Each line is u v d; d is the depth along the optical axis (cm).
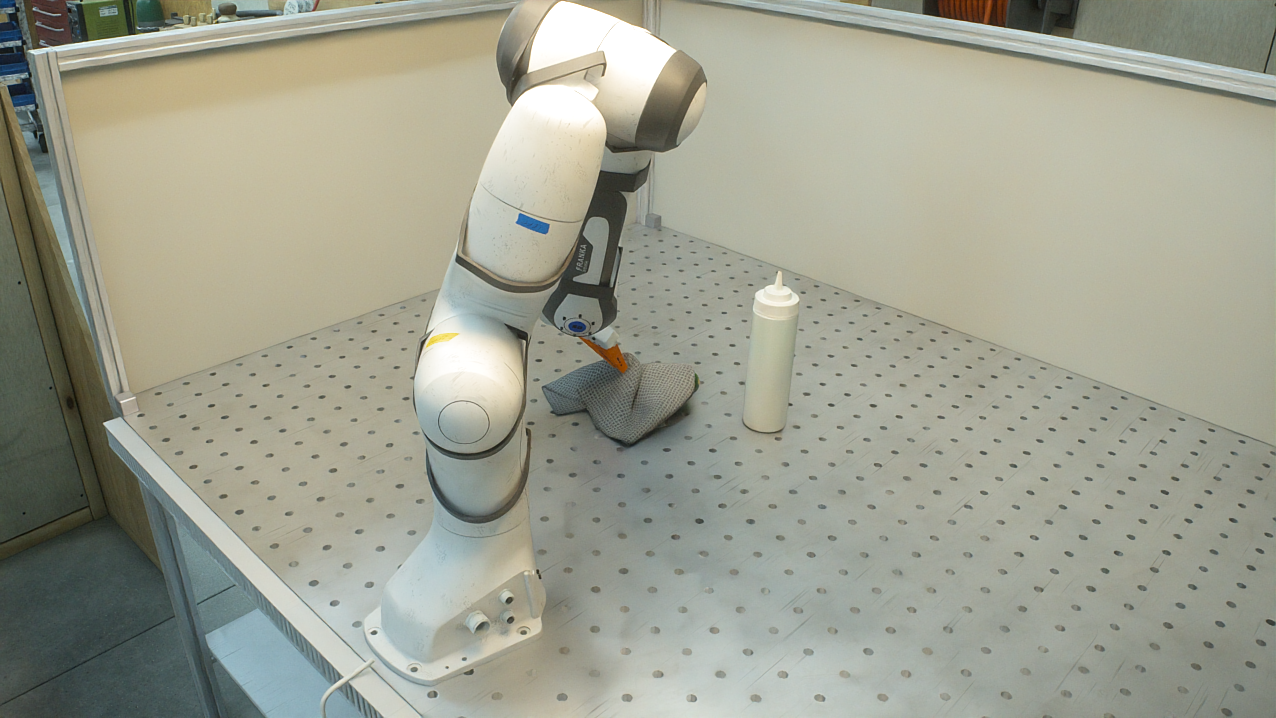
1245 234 147.4
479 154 196.1
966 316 187.1
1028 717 103.6
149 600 224.7
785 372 150.0
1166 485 143.7
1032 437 155.1
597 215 114.1
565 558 126.0
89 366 217.0
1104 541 131.4
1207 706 104.7
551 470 143.7
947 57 172.7
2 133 203.3
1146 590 122.4
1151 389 165.9
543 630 114.2
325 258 178.0
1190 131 148.3
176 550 170.0
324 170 171.6
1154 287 160.1
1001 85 167.5
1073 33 223.8
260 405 157.4
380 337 180.3
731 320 190.8
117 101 141.2
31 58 129.4
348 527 130.1
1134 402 166.0
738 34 202.9
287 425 152.3
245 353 172.4
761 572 124.6
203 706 188.5
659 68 92.3
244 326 170.4
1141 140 154.0
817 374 172.2
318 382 164.7
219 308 165.6
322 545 126.5
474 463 100.4
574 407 159.1
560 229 92.1
